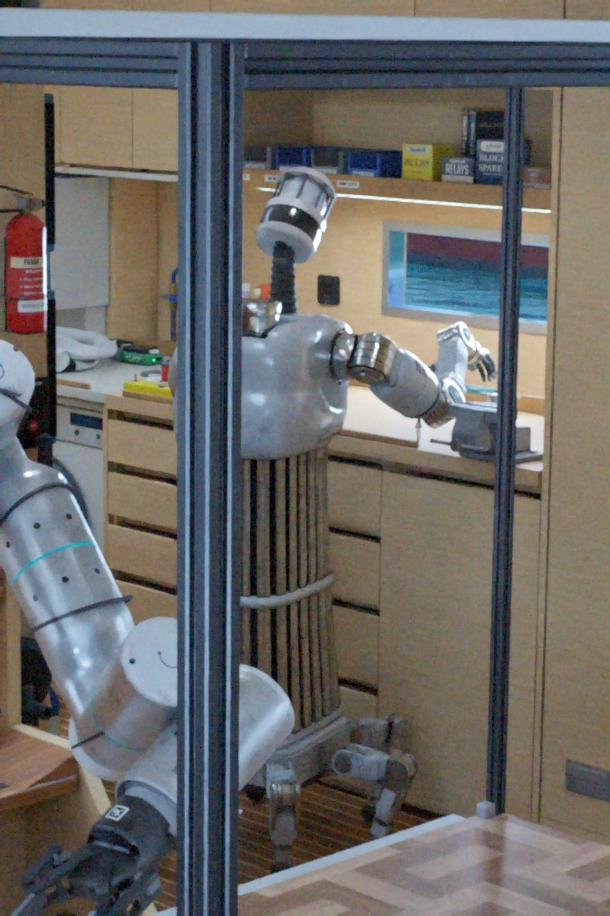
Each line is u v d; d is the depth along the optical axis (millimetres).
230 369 949
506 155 2972
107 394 6128
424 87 1007
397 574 5473
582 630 5096
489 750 3117
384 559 5497
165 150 6418
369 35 1570
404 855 2968
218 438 949
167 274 7072
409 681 5488
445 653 5395
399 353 5126
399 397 5147
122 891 2223
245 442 4966
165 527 6112
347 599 5664
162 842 2257
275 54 942
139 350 6661
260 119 6413
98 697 2401
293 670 5143
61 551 2485
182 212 939
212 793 975
